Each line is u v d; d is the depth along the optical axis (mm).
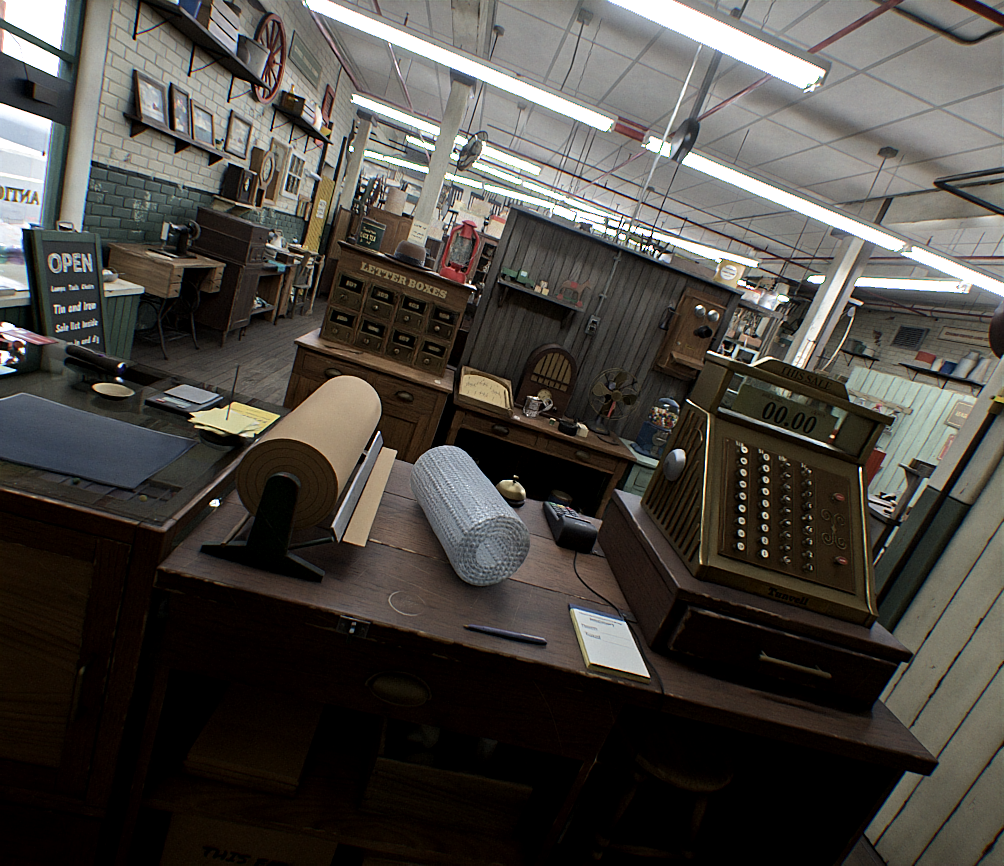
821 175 5589
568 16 4244
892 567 2184
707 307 3163
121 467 846
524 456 3503
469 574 1007
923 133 4084
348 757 1112
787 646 968
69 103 3258
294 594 795
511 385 3364
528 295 3214
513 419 2880
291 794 997
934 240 6303
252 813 952
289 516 806
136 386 3546
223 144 4906
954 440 2098
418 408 2879
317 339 2888
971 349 8210
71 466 804
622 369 3175
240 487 822
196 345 4661
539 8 4282
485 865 1013
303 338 2802
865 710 1030
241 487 822
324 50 6785
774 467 1115
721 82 4414
